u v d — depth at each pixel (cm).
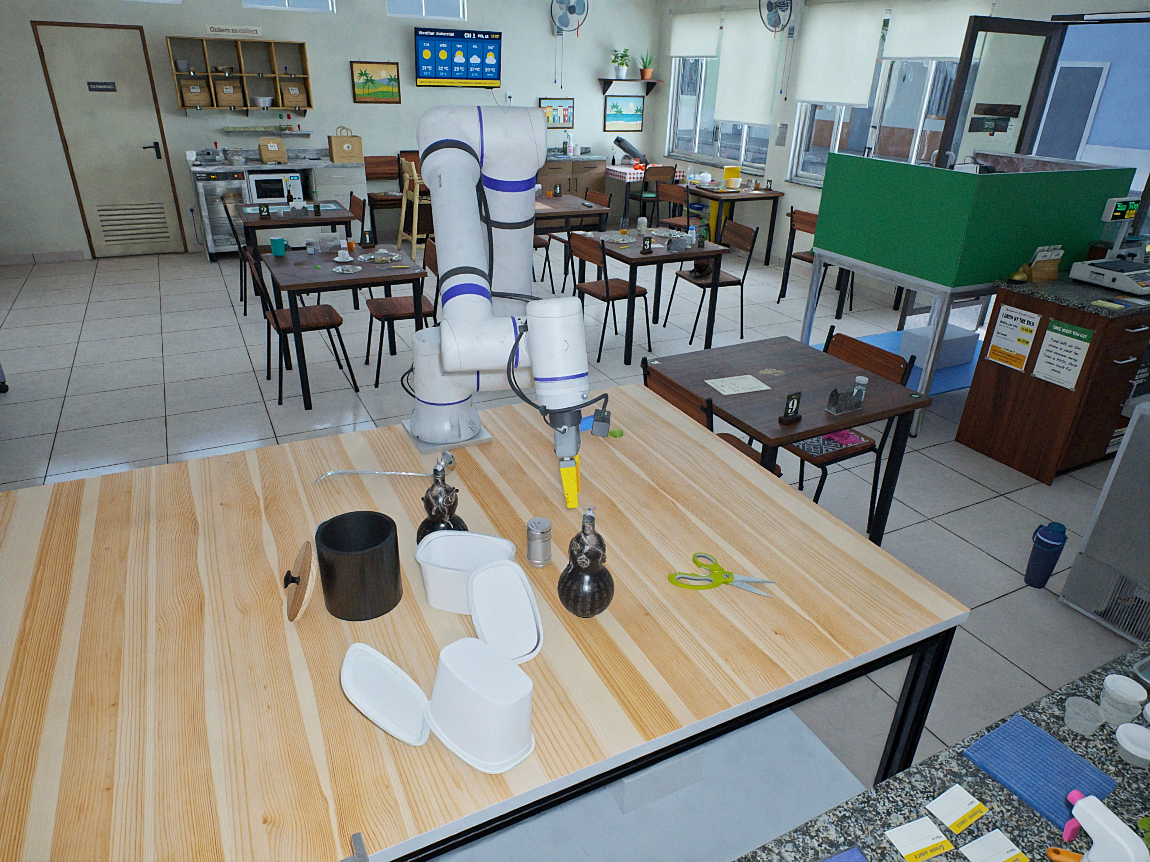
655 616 145.3
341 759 113.4
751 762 191.7
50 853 98.8
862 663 139.1
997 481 378.8
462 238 147.5
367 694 111.6
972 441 410.1
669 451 208.3
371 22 754.4
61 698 122.5
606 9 858.2
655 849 169.5
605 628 141.8
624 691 127.6
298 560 144.5
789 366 306.6
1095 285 375.9
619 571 157.9
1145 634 271.2
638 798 177.0
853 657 136.7
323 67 751.2
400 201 788.6
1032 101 522.2
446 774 111.6
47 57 651.2
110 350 506.6
